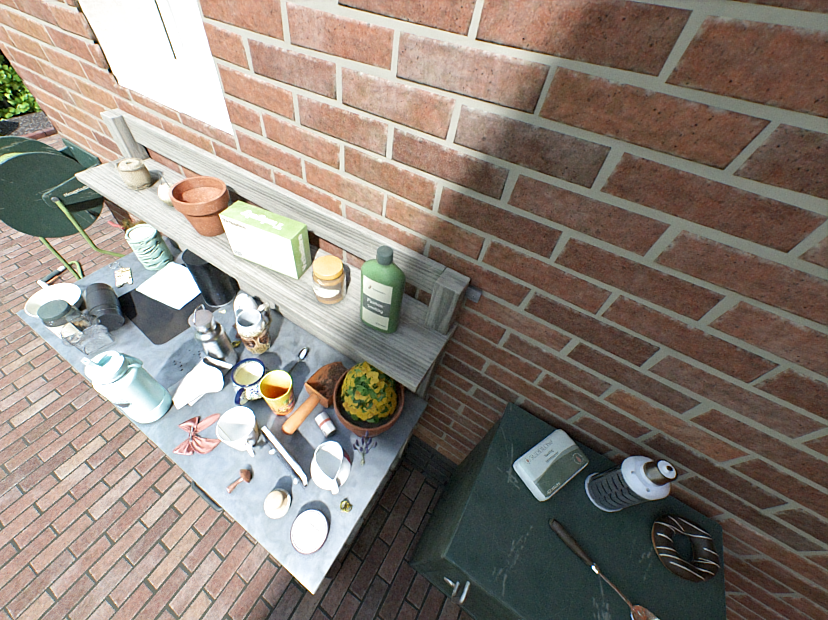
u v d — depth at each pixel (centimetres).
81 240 250.1
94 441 162.1
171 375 97.0
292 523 76.2
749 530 67.7
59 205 133.5
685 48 33.2
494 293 66.0
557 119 42.3
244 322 99.1
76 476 152.3
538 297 60.8
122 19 92.1
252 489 79.9
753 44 30.7
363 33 49.2
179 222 91.3
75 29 89.8
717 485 65.4
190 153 91.9
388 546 144.2
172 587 130.8
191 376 95.9
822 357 42.7
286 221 75.4
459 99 47.6
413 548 144.3
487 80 43.9
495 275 63.1
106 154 132.6
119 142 104.4
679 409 59.2
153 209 94.0
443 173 55.8
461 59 44.1
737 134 34.7
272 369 100.6
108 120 99.1
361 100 55.8
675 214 41.9
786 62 30.4
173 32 96.7
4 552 134.0
